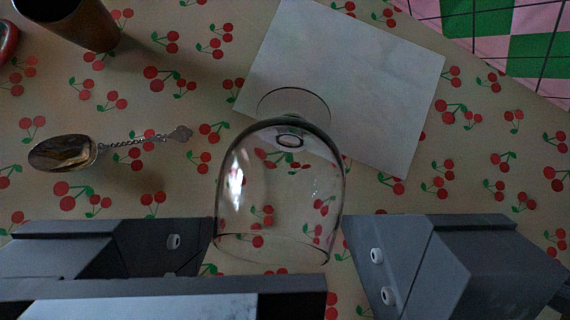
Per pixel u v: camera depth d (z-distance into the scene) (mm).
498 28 318
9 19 328
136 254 69
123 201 309
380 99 349
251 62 344
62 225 60
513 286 54
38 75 321
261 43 348
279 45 349
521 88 368
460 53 368
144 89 328
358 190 331
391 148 341
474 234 63
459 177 343
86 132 316
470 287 53
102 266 56
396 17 368
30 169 306
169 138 319
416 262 71
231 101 335
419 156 343
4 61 315
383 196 332
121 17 339
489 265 54
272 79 342
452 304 57
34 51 325
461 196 340
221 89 336
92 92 323
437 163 344
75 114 318
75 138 305
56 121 315
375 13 367
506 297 55
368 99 348
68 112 318
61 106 318
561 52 302
